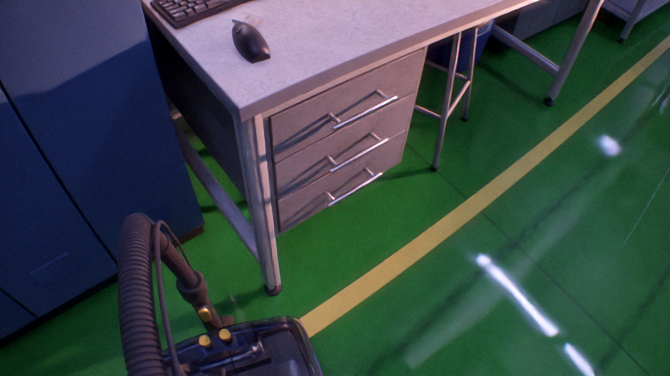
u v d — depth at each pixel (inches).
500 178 64.35
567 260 55.75
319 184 41.26
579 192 63.37
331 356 47.29
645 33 98.97
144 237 15.90
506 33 77.13
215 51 30.54
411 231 58.02
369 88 35.90
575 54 66.34
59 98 29.84
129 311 12.69
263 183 35.32
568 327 49.65
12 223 33.67
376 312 50.81
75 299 48.10
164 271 52.69
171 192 45.26
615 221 60.11
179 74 44.71
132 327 12.29
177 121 65.05
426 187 62.71
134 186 41.15
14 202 32.57
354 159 38.65
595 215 60.70
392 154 46.78
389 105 39.76
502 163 66.29
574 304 51.63
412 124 70.58
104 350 45.70
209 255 54.50
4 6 22.84
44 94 28.75
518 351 47.84
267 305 50.79
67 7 25.81
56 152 32.63
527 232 58.47
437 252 56.15
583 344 48.18
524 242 57.44
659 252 56.74
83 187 36.88
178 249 54.76
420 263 55.09
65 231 38.58
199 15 32.78
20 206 33.24
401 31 33.07
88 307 48.80
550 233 58.46
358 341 48.51
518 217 60.02
